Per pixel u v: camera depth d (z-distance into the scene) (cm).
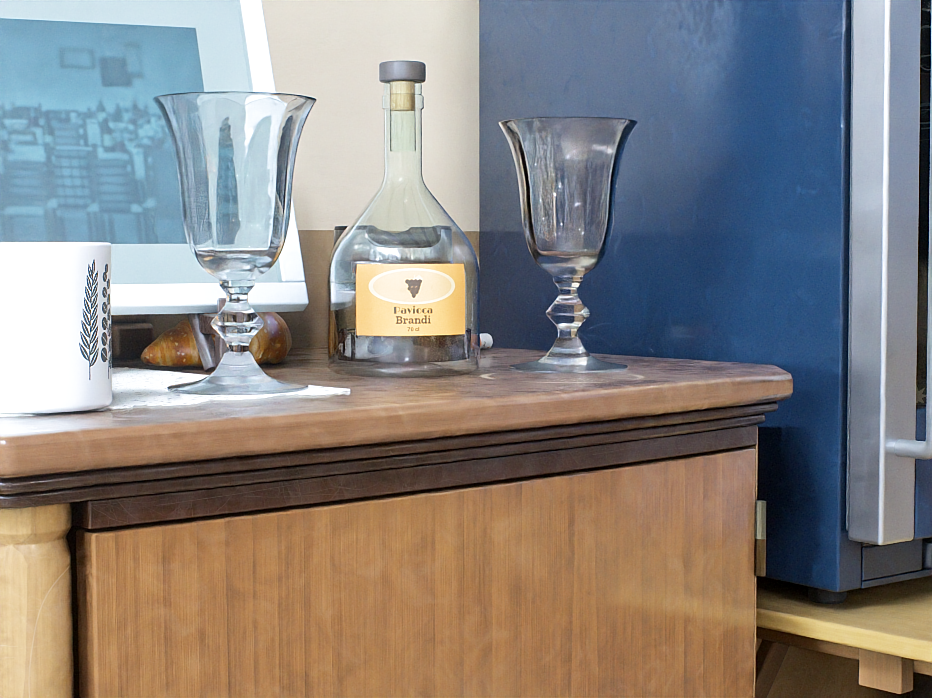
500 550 103.4
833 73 128.7
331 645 95.0
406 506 98.1
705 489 117.2
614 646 111.0
